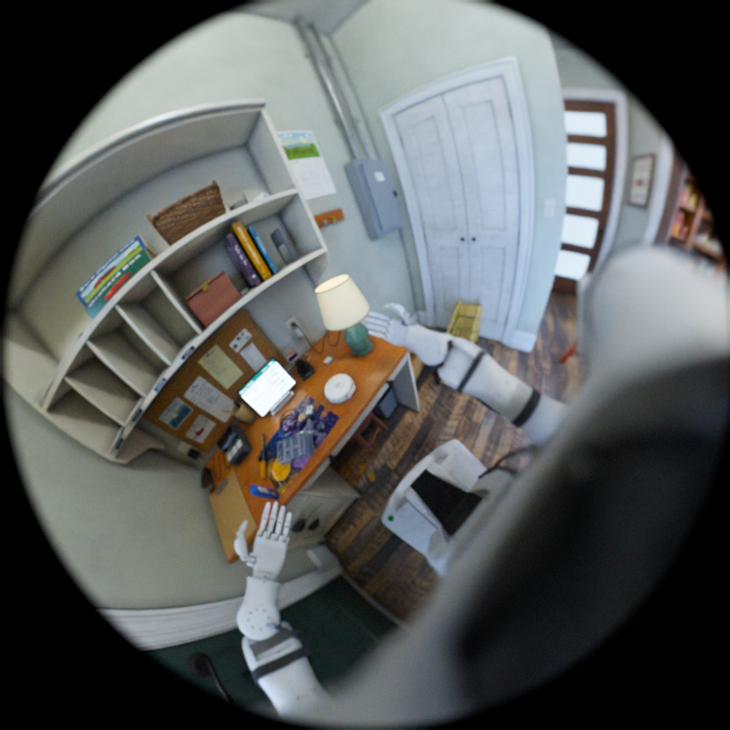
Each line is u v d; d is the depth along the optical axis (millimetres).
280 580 346
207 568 196
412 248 1382
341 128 577
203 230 303
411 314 1859
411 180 905
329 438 558
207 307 420
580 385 59
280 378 748
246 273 505
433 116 461
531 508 56
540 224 608
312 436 583
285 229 668
